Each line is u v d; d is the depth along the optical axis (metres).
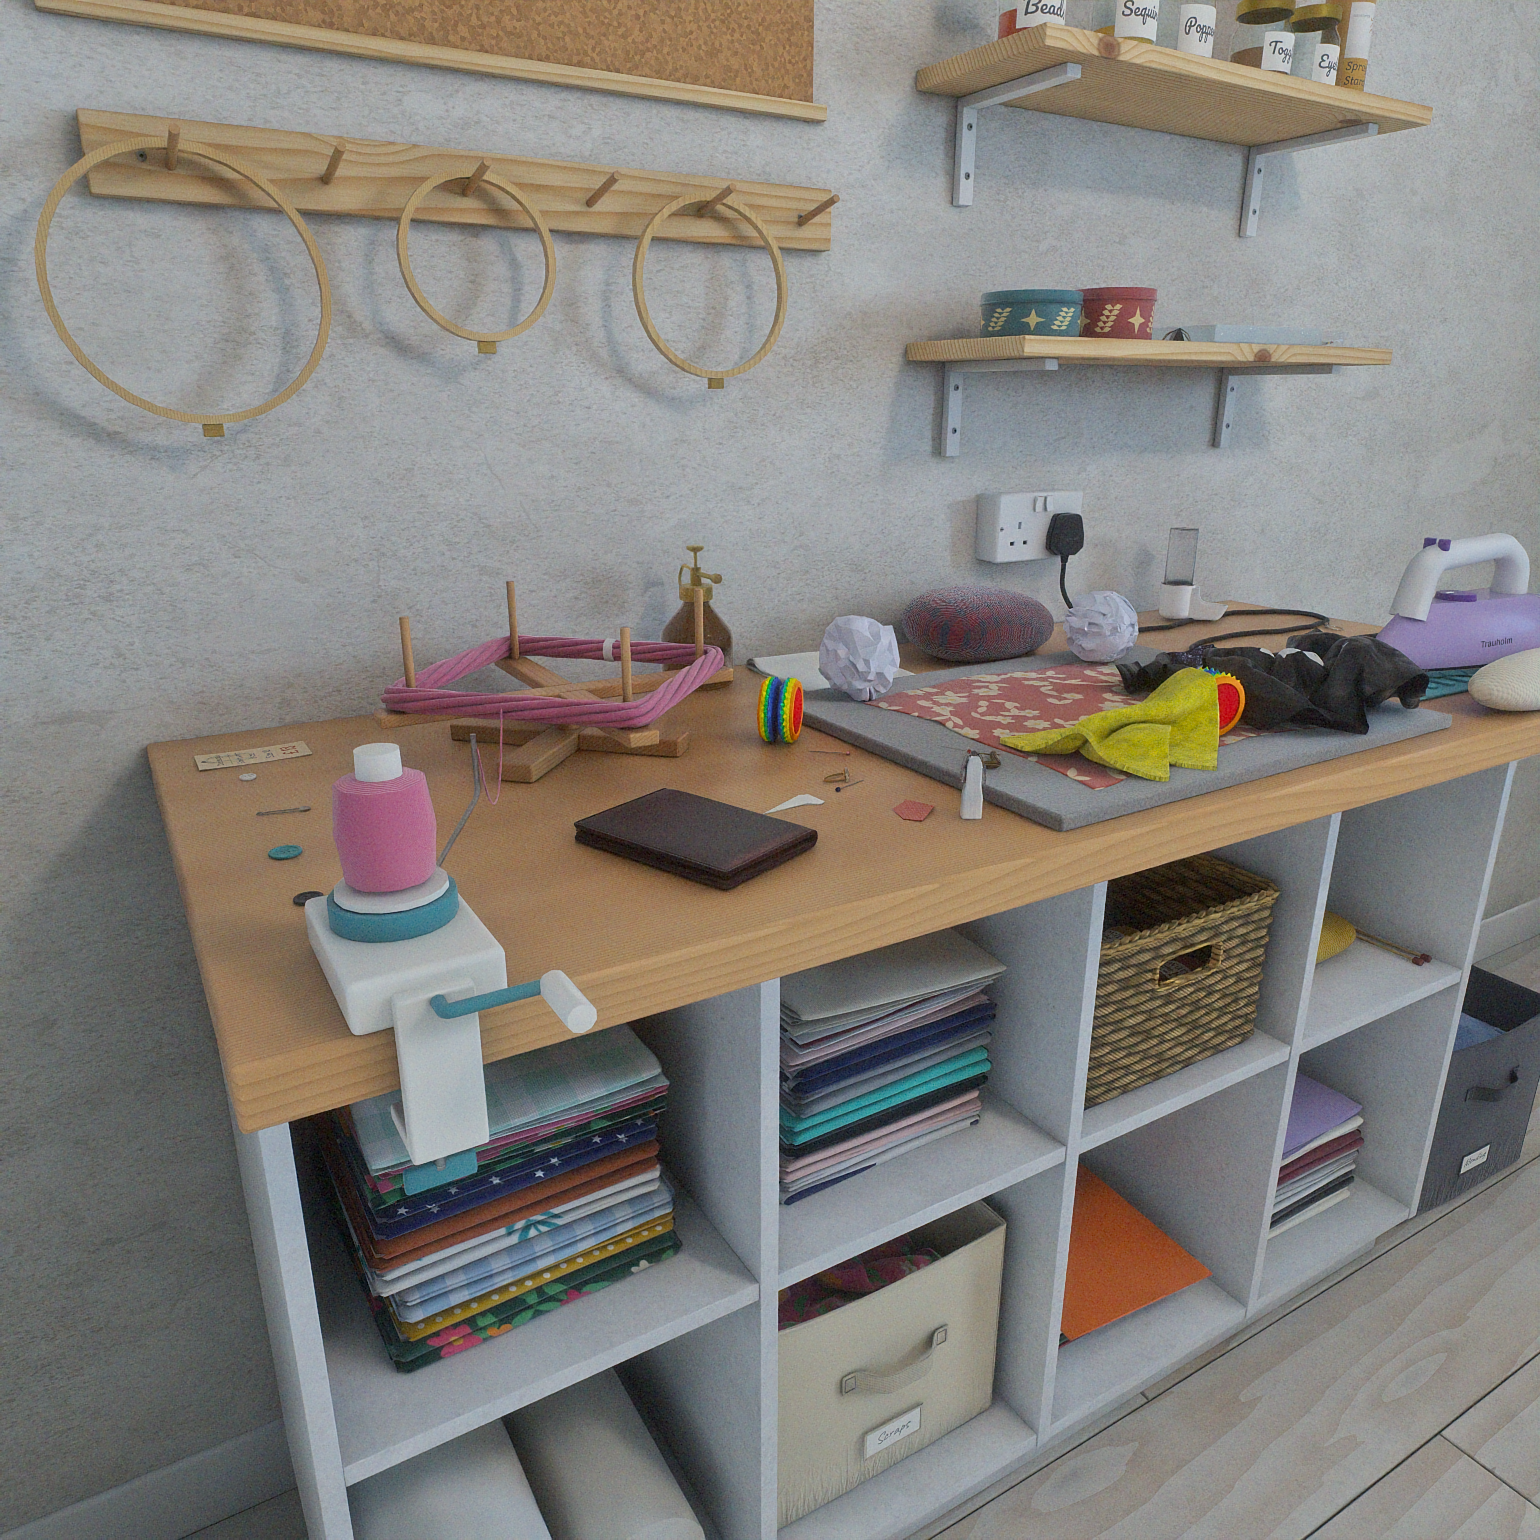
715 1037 0.964
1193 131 1.429
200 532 1.001
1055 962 1.114
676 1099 1.064
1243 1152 1.406
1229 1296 1.460
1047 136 1.348
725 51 1.113
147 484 0.970
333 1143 0.965
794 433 1.281
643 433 1.188
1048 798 0.844
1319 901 1.263
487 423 1.103
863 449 1.335
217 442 0.988
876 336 1.302
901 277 1.298
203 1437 1.242
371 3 0.949
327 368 1.017
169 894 1.070
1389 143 1.661
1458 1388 1.445
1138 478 1.583
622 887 0.722
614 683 1.018
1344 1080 1.677
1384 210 1.696
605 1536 1.032
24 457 0.920
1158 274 1.498
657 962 0.634
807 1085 1.023
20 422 0.913
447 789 0.902
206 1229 1.179
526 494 1.142
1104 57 1.118
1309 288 1.657
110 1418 1.181
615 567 1.213
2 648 0.948
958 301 1.347
